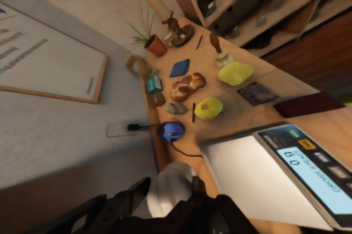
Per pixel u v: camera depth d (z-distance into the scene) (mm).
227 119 329
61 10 589
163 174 114
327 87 747
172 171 120
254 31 778
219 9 567
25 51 313
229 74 319
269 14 743
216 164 259
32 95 265
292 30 882
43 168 206
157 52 726
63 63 378
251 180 209
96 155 279
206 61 463
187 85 428
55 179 208
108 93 446
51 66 340
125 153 336
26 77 274
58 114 278
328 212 154
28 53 315
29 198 177
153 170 368
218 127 339
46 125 248
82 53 480
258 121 275
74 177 227
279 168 189
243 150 232
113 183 267
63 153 238
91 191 232
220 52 347
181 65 559
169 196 92
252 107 294
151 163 379
